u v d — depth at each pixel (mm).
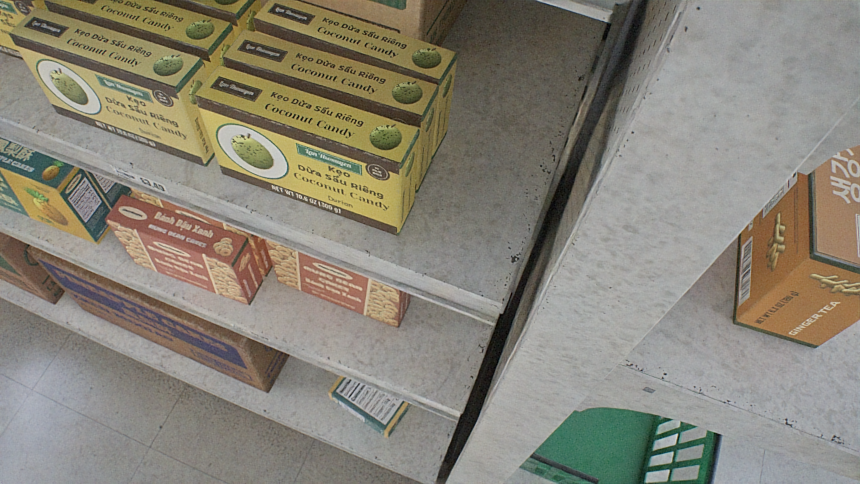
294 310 794
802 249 397
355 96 447
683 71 214
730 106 218
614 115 621
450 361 771
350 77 455
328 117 435
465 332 792
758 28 190
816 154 239
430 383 756
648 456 1111
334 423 1127
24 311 1389
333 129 430
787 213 434
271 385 1143
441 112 502
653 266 313
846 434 436
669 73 217
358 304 773
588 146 919
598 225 303
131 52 459
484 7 646
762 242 464
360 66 462
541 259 1125
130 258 818
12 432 1253
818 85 197
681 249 294
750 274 469
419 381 757
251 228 539
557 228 955
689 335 471
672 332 471
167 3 501
